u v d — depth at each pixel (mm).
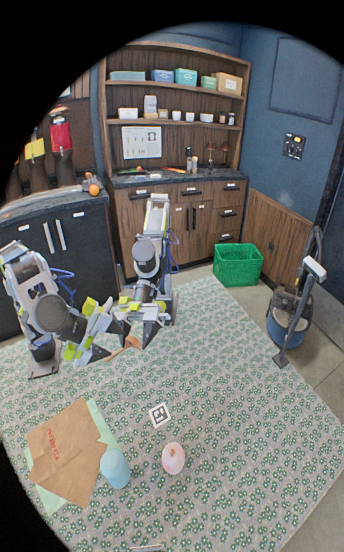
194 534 527
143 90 1822
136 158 2116
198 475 628
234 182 2431
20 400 676
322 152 1702
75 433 646
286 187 2116
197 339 986
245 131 2371
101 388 769
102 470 515
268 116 2052
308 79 1585
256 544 525
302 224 2067
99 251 1775
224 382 855
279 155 2080
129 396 765
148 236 612
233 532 540
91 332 496
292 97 1770
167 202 778
